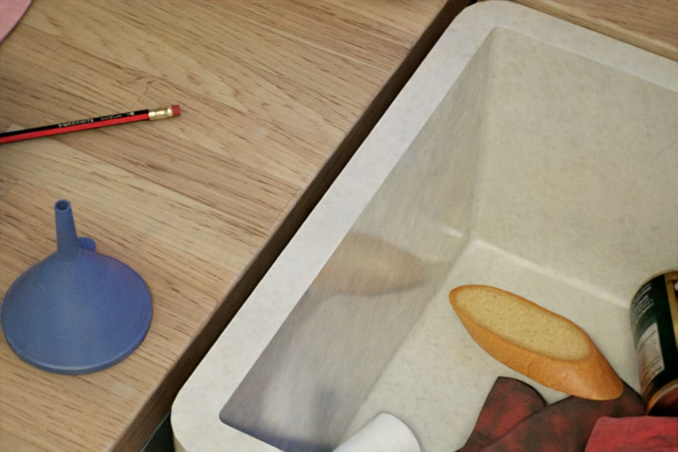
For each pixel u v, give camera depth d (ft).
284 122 3.934
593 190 4.380
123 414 3.406
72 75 4.018
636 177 4.279
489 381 4.414
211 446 3.362
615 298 4.592
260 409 3.641
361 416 4.331
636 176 4.277
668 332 4.183
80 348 3.445
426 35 4.175
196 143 3.885
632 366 4.455
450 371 4.432
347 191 3.802
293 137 3.904
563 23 4.173
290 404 3.814
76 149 3.865
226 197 3.782
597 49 4.116
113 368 3.477
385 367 4.411
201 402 3.429
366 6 4.194
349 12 4.179
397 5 4.199
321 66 4.055
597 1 4.178
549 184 4.443
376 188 3.810
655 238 4.385
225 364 3.491
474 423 4.329
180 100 3.972
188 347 3.529
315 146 3.888
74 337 3.439
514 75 4.253
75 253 3.398
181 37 4.109
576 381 4.272
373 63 4.066
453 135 4.192
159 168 3.834
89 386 3.447
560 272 4.636
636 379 4.428
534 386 4.407
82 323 3.435
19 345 3.476
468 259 4.676
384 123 3.939
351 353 4.092
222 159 3.855
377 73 4.044
